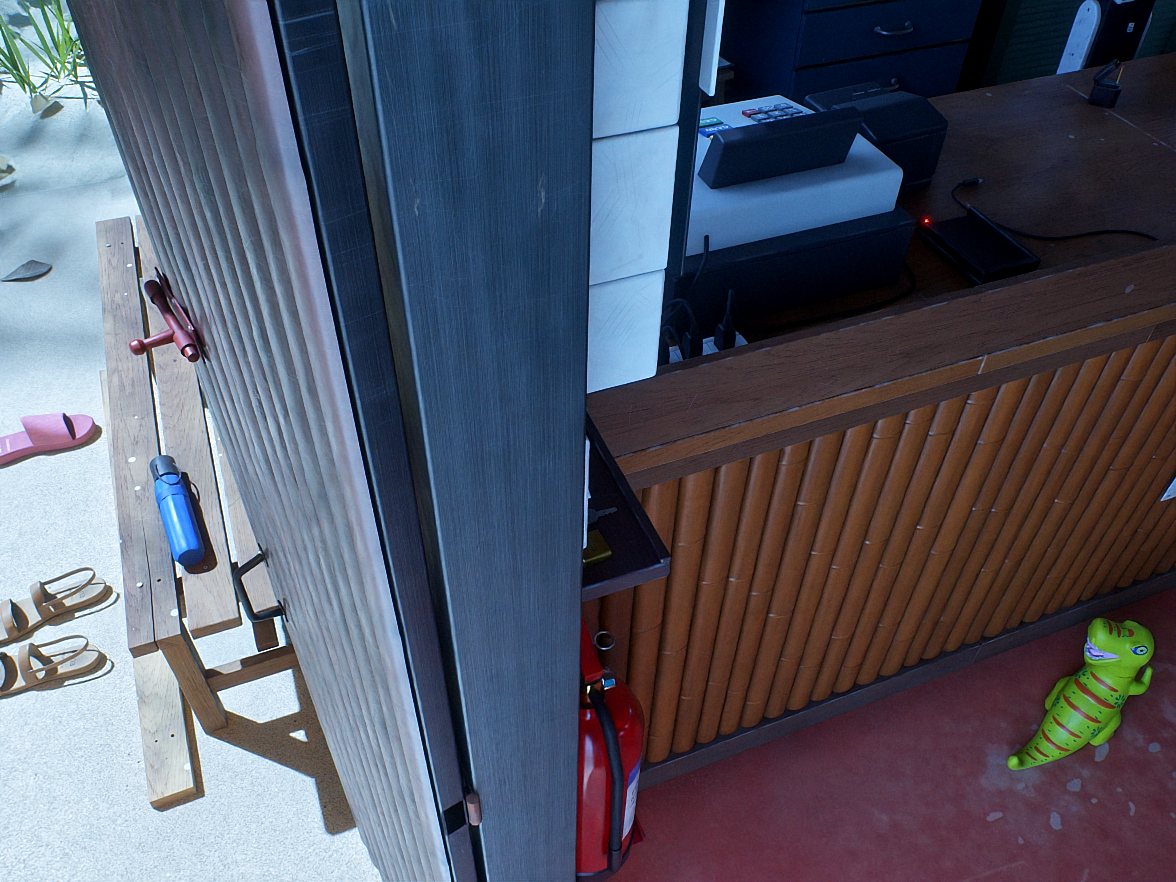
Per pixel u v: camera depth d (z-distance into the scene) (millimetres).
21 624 2056
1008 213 1512
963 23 2993
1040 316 1255
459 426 503
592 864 1368
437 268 432
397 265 427
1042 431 1503
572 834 915
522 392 503
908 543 1589
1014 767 1822
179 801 1803
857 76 2977
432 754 707
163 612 1560
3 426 2498
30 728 1902
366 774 1142
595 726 1170
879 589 1661
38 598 2040
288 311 466
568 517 588
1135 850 1762
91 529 2260
